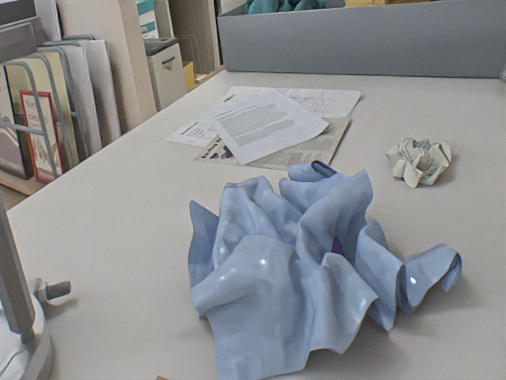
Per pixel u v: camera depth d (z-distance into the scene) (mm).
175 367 347
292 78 898
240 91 884
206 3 3850
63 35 2623
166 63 2569
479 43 680
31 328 365
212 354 351
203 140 723
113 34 2306
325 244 378
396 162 531
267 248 340
